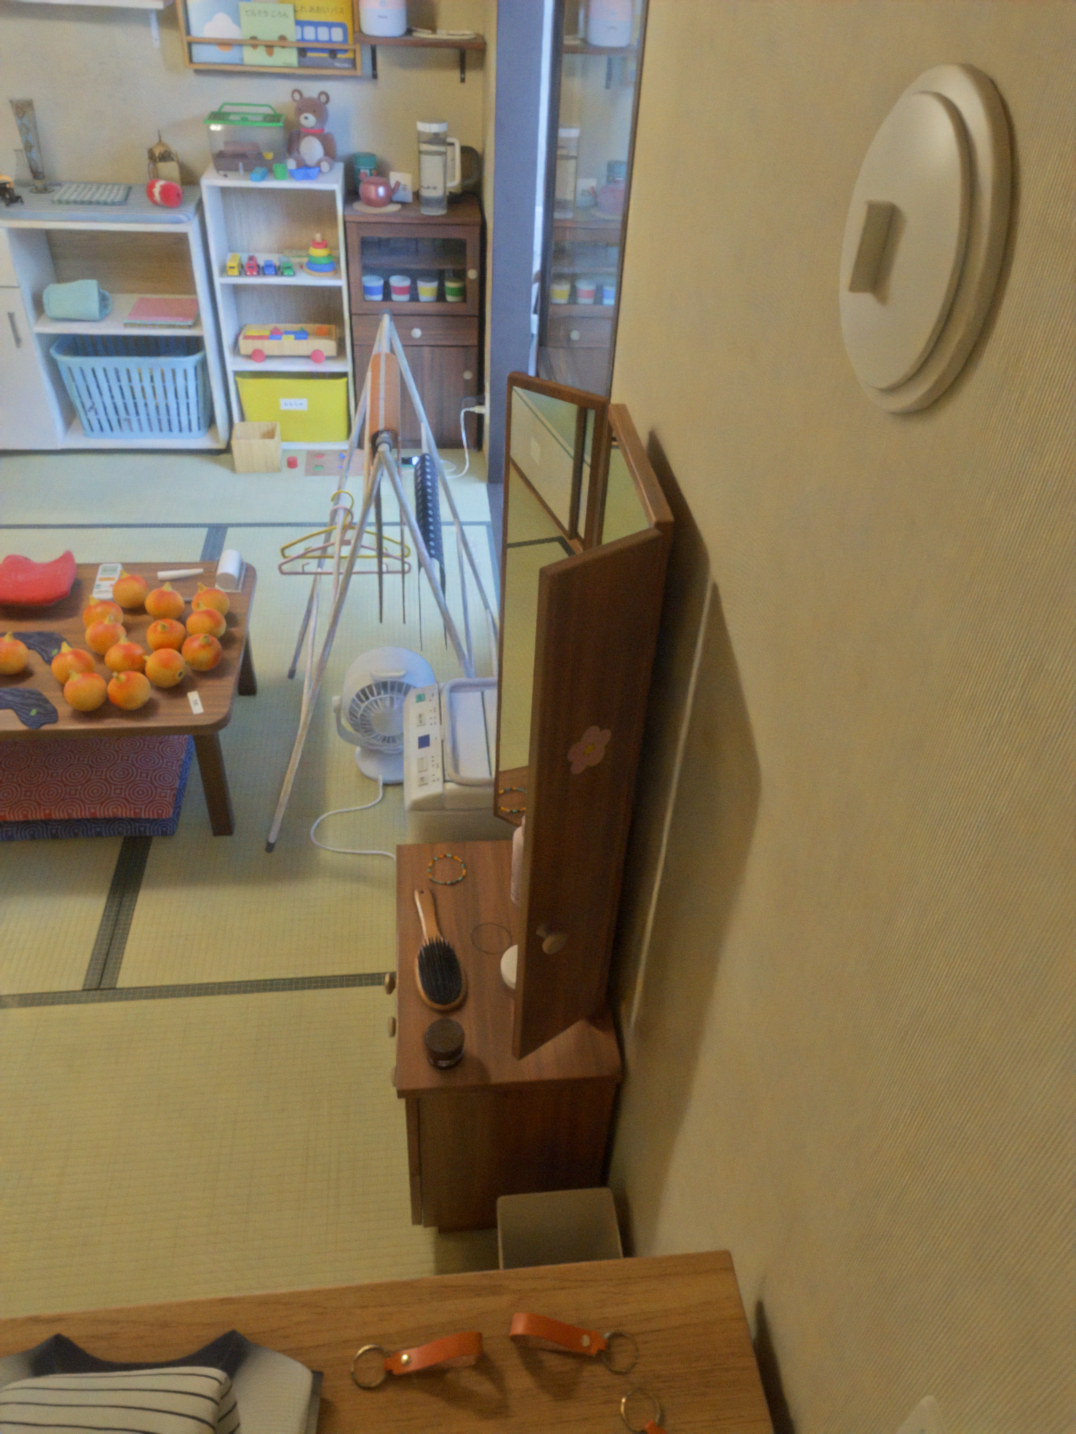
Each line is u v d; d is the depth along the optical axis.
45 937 2.074
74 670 2.085
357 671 2.355
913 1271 0.594
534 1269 0.864
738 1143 0.923
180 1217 1.668
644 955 1.294
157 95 3.343
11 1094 1.814
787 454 0.753
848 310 0.597
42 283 3.482
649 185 1.151
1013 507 0.473
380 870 2.254
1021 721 0.471
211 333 3.493
